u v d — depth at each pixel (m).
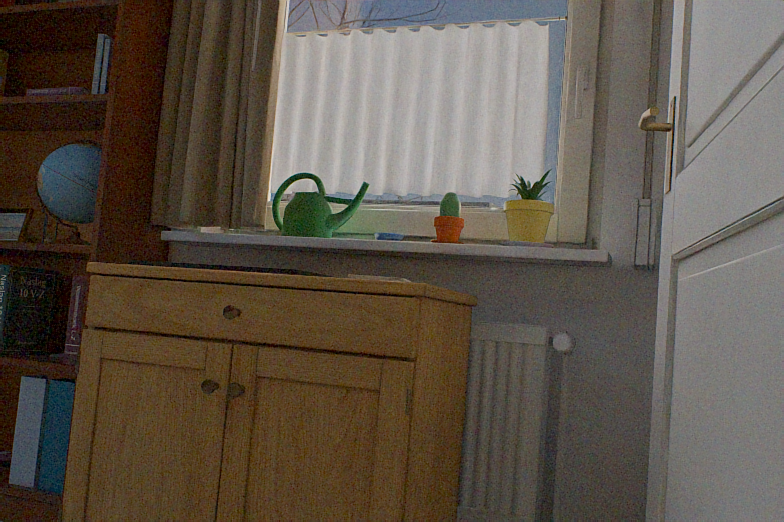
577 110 2.017
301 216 2.106
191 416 1.596
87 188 2.190
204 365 1.590
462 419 1.811
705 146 1.137
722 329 0.979
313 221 2.101
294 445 1.509
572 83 2.087
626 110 1.932
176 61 2.276
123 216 2.149
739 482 0.859
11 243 2.164
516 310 1.974
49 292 2.325
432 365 1.555
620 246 1.902
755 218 0.862
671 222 1.365
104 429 1.667
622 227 1.905
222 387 1.570
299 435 1.508
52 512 2.029
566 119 2.082
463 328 1.776
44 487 2.068
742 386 0.873
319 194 2.131
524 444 1.800
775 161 0.794
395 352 1.455
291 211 2.124
